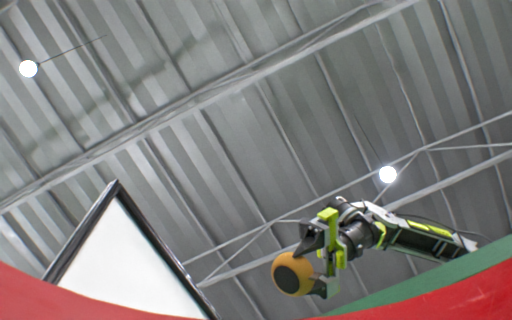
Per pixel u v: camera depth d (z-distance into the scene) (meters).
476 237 9.600
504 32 7.640
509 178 8.880
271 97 8.362
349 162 8.886
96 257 1.277
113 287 1.285
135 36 7.828
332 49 8.056
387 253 9.749
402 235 0.962
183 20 7.755
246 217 9.263
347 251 0.817
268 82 8.257
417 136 8.719
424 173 9.068
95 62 7.872
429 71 8.131
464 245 0.936
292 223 9.365
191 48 7.961
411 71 8.191
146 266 1.502
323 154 8.810
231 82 7.500
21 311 0.232
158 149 8.652
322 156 8.820
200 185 8.960
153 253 1.584
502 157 7.078
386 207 7.550
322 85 8.306
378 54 8.115
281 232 9.425
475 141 8.613
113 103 8.259
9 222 9.057
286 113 8.487
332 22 7.701
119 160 8.677
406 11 7.709
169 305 1.519
